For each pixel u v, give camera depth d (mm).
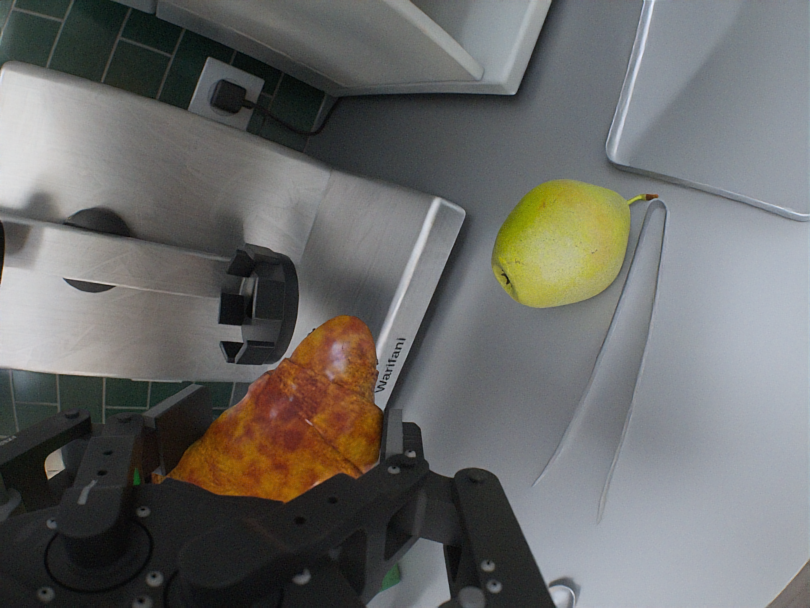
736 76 140
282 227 344
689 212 166
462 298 276
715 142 152
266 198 322
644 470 166
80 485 52
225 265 298
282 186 327
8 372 345
